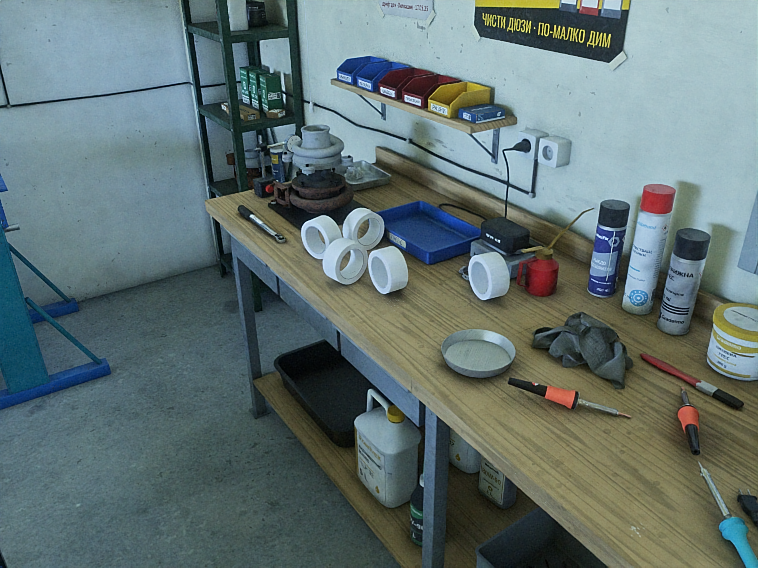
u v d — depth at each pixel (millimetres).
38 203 3081
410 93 2000
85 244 3272
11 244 3087
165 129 3264
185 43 3142
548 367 1362
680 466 1114
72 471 2324
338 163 1996
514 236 1657
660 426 1201
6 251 2409
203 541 2055
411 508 1782
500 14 1817
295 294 1858
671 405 1252
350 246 1636
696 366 1359
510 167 1954
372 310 1569
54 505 2189
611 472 1104
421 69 2149
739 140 1364
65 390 2726
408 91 2039
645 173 1573
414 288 1659
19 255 3044
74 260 3273
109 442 2450
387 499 1921
